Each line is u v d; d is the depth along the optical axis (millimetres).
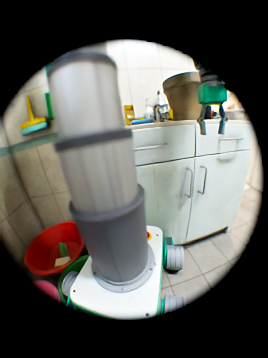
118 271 228
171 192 508
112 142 154
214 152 466
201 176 500
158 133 413
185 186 507
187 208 554
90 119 143
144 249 252
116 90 157
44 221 989
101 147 149
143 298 220
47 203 930
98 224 174
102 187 166
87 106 137
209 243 691
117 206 184
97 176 160
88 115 141
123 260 216
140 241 228
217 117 490
